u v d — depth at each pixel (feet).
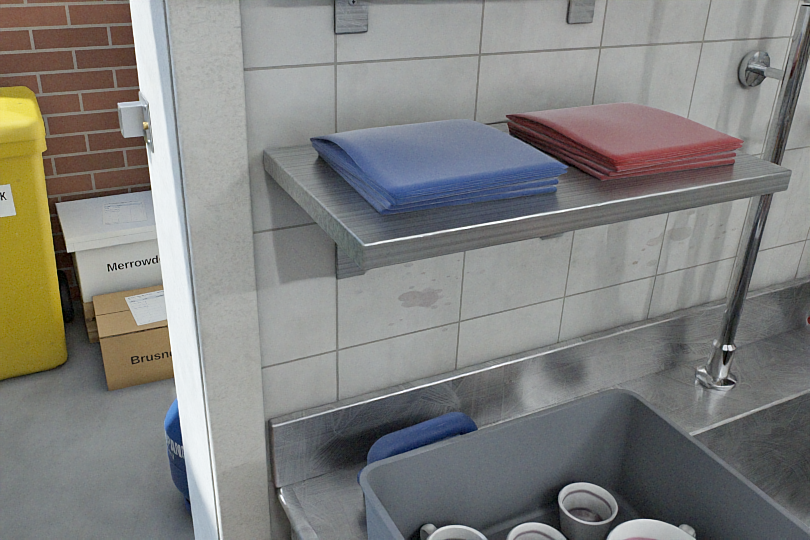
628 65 2.682
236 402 2.474
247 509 2.687
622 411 2.602
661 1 2.630
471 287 2.779
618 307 3.208
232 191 2.164
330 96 2.215
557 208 1.841
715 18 2.779
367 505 2.157
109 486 6.754
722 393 3.321
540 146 2.271
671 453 2.435
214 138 2.075
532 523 2.408
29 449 7.152
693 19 2.732
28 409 7.697
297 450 2.657
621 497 2.682
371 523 2.160
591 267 3.028
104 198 9.195
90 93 8.764
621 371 3.322
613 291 3.150
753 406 3.241
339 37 2.153
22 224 7.387
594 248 2.991
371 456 2.534
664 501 2.492
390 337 2.701
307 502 2.639
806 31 2.704
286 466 2.665
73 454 7.115
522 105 2.544
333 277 2.484
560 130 2.182
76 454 7.117
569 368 3.150
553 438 2.516
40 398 7.870
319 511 2.603
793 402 3.339
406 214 1.771
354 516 2.588
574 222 1.869
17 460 7.008
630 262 3.124
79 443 7.259
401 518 2.326
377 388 2.774
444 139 2.084
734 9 2.804
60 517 6.397
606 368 3.264
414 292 2.666
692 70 2.835
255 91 2.107
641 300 3.259
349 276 2.491
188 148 2.054
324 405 2.675
